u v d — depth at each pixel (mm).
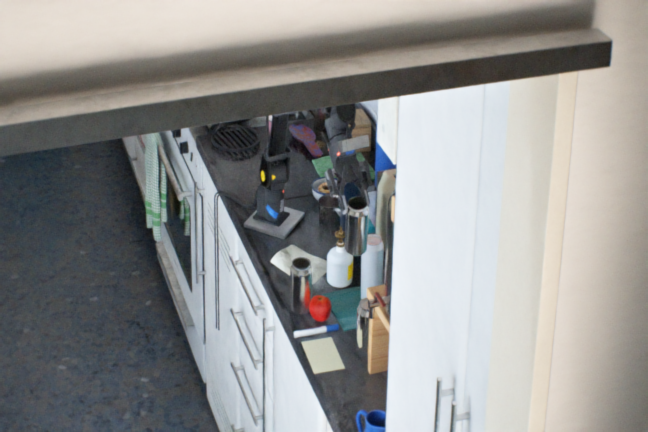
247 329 4130
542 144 1723
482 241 2339
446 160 2466
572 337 1818
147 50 1453
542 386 1830
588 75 1672
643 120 1729
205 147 4454
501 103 2205
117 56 1443
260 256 3865
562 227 1744
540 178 1738
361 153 4437
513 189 1823
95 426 4792
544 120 1710
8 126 1359
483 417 2410
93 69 1439
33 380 5018
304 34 1513
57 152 6637
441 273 2546
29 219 6060
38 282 5606
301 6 1499
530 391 1831
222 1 1464
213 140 4454
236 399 4392
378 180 3879
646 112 1726
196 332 4958
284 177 3964
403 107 2659
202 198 4658
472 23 1585
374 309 3180
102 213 6120
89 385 5001
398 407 2866
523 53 1548
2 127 1357
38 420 4812
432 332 2623
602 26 1653
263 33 1495
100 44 1431
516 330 1858
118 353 5183
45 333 5286
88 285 5596
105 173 6454
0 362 5110
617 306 1828
